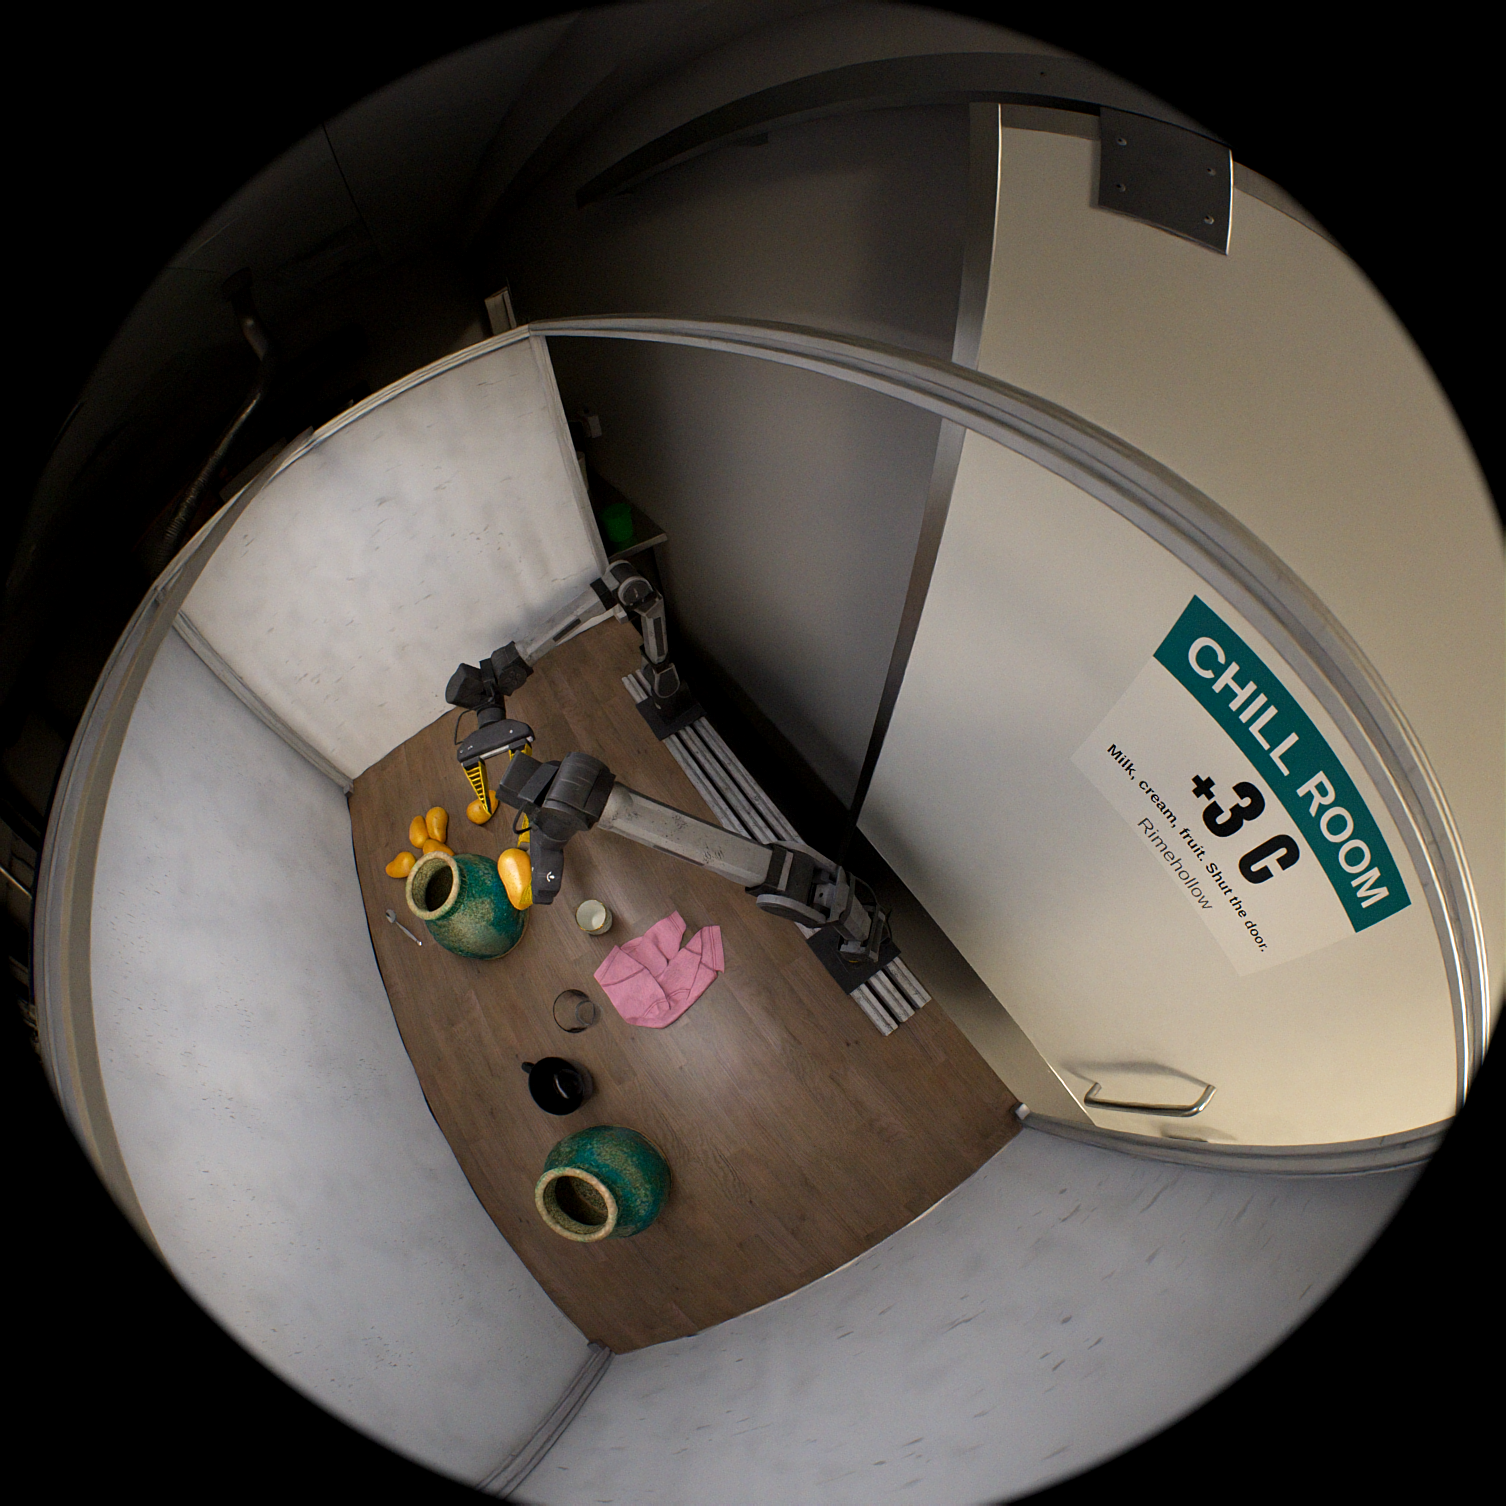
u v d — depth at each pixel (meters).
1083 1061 0.819
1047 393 0.315
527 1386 0.214
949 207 0.272
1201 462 0.227
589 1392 0.264
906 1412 0.135
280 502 0.561
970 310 0.307
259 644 0.715
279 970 0.544
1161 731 0.410
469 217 1.086
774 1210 0.649
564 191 0.700
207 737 0.563
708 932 0.949
